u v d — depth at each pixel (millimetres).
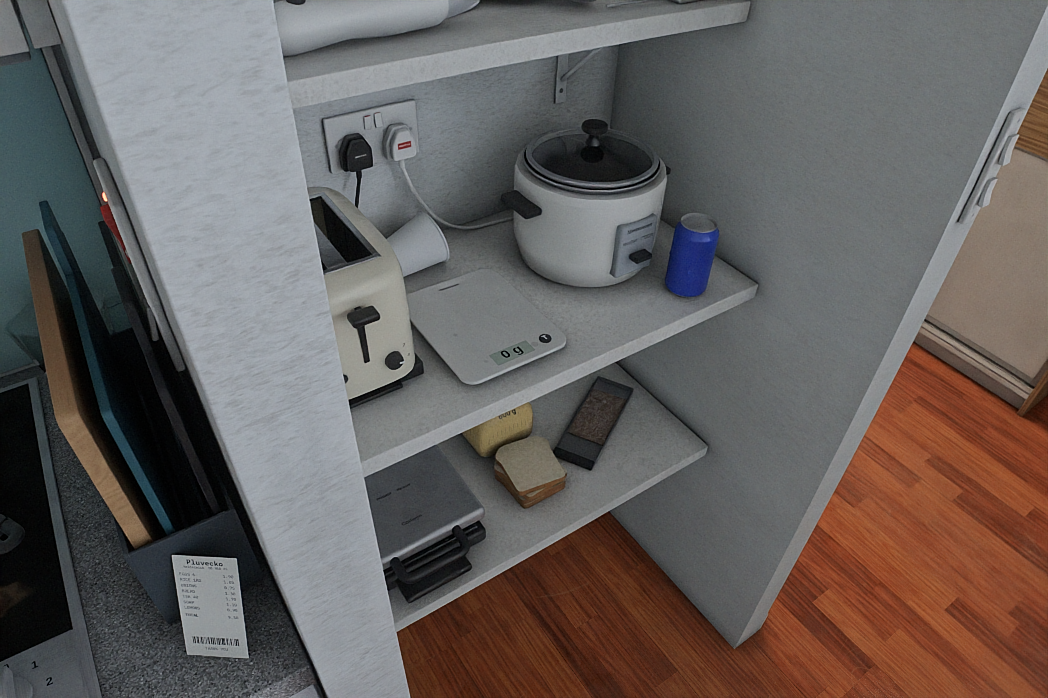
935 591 1694
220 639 628
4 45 461
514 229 1111
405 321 849
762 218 1068
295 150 314
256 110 293
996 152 769
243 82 283
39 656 611
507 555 1181
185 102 275
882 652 1572
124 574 693
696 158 1140
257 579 690
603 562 1740
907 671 1538
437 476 1179
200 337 341
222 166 299
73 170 817
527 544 1199
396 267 812
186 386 901
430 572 1056
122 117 264
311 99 676
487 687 1495
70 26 238
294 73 670
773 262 1081
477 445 1299
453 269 1120
